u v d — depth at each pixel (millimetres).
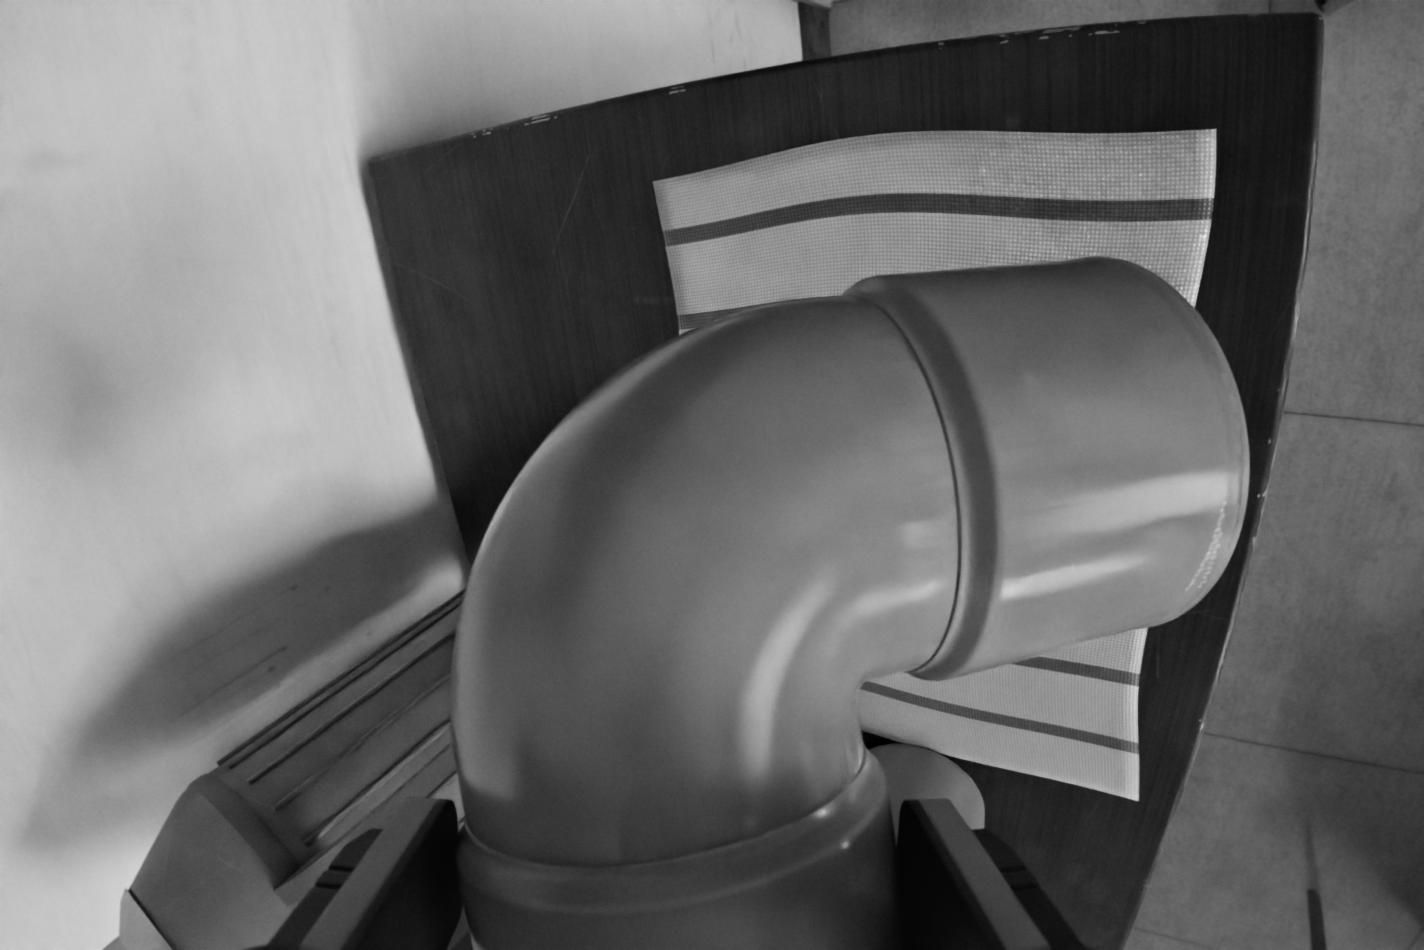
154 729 355
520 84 533
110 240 314
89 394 315
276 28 366
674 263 331
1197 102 201
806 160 278
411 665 336
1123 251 231
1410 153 683
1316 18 173
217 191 356
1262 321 215
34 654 301
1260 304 214
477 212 384
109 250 314
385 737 300
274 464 408
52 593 307
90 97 292
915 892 96
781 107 275
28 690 299
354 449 455
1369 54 667
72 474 312
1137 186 220
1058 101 223
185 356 355
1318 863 1073
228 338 375
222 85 347
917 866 96
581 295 369
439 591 529
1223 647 264
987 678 330
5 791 288
